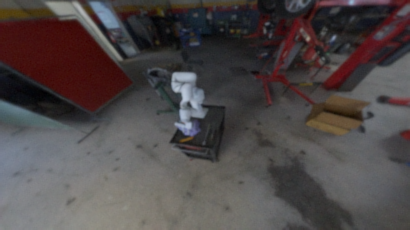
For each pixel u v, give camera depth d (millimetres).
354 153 1689
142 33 5393
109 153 1832
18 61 1418
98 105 2327
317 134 1949
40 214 1310
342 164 1584
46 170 1672
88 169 1660
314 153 1711
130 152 1832
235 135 1994
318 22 7697
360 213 1219
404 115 2185
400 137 1851
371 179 1442
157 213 1279
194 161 1689
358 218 1192
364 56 2187
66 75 1835
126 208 1321
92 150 1883
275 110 2413
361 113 1728
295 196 1345
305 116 2259
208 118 1305
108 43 4477
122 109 2620
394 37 1865
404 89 2784
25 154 1874
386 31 1822
